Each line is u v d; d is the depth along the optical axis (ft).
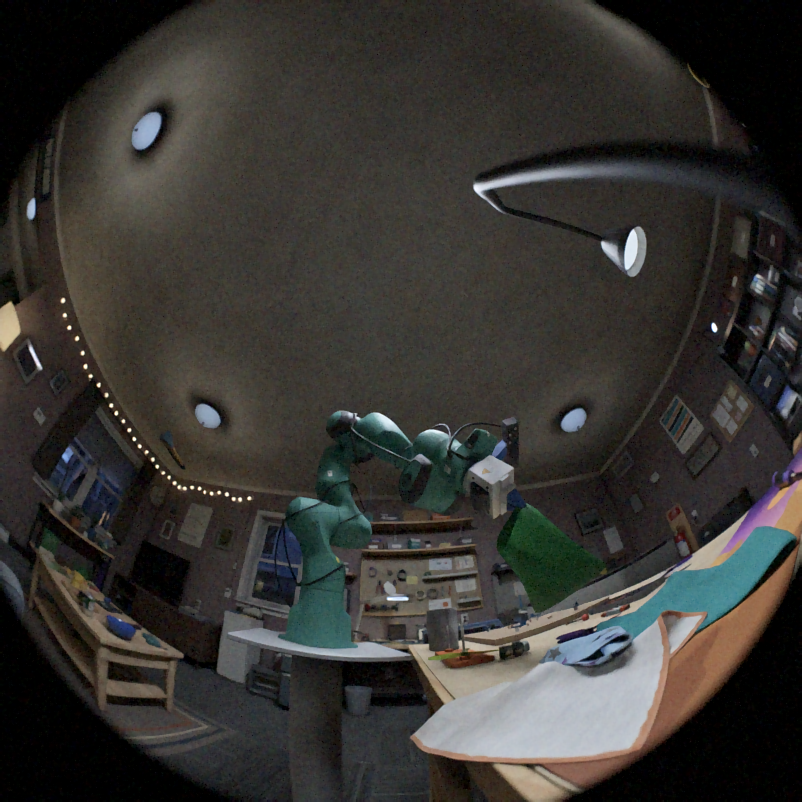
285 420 6.870
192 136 2.047
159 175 2.359
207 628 3.896
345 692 3.275
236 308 4.701
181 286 4.170
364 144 2.874
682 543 3.604
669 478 5.350
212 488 9.264
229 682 2.779
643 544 5.796
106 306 3.949
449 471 1.522
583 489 9.180
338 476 2.360
